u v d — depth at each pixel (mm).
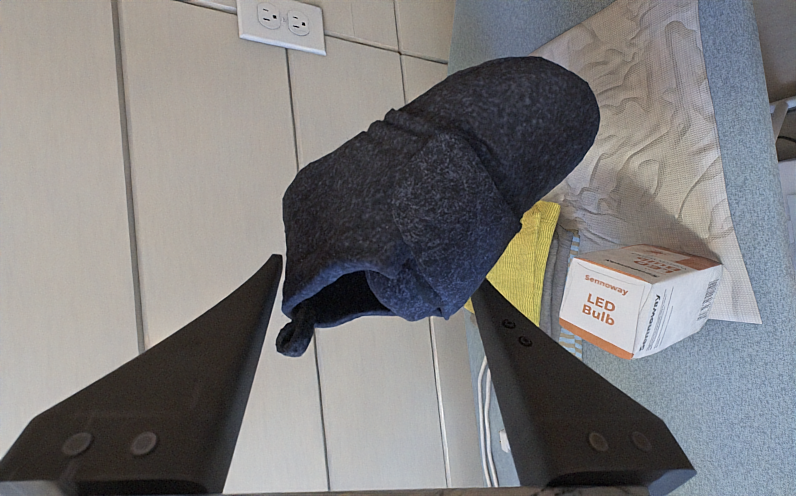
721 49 281
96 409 74
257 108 469
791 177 812
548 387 96
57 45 370
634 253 289
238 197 448
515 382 101
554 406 91
